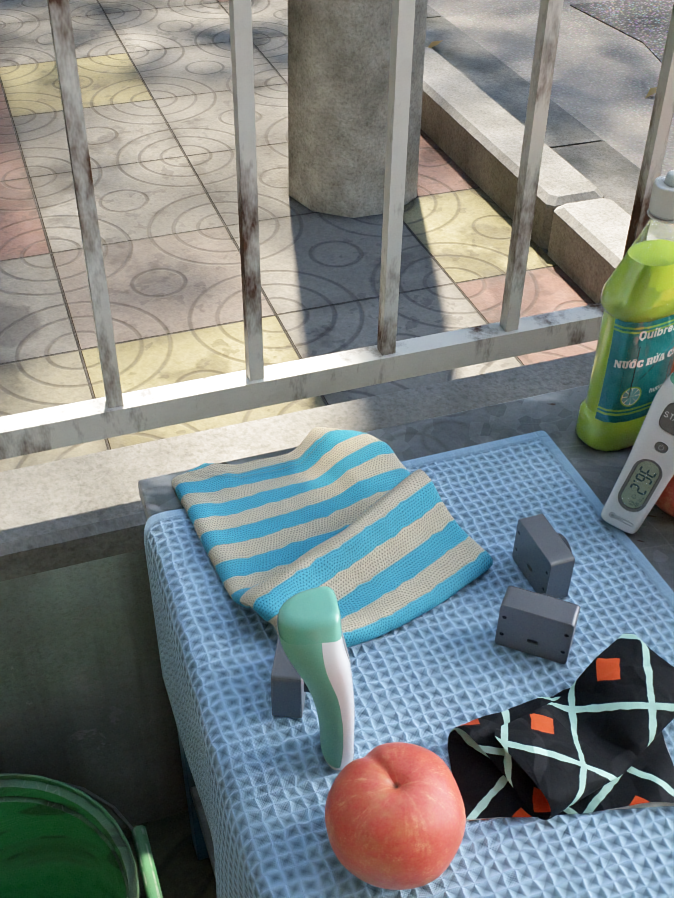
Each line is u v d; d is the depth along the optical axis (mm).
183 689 836
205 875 1273
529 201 1014
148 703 1190
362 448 936
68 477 1064
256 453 1096
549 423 1012
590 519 908
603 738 731
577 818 691
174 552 869
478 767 713
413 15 862
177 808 1331
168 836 1312
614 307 888
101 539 1020
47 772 1204
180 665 819
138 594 1082
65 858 1131
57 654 1095
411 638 805
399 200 965
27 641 1070
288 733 739
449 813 621
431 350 1078
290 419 1140
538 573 830
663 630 815
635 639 765
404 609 809
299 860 666
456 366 1103
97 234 886
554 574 814
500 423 1011
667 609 831
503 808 692
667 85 986
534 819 690
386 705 758
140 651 1134
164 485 937
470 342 1089
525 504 921
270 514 895
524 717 725
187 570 853
